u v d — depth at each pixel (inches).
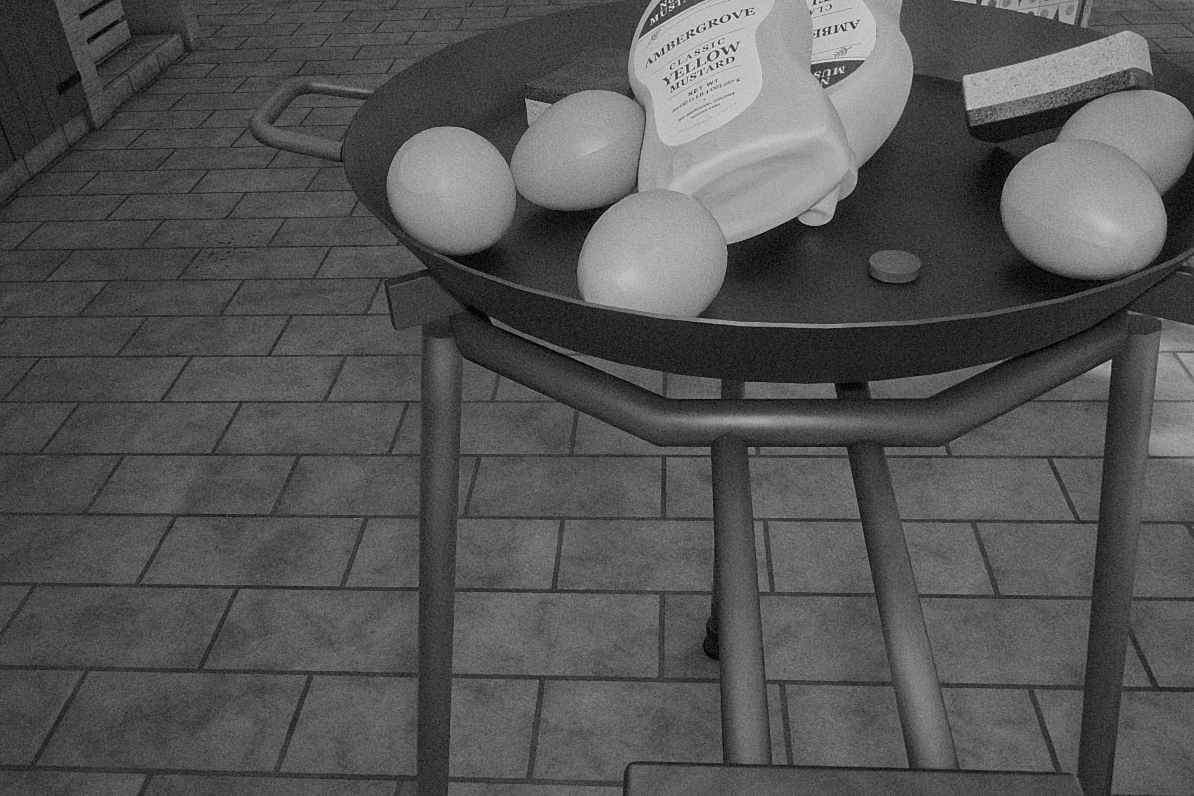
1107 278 17.75
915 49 27.95
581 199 21.00
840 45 20.56
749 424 17.72
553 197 21.01
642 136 20.74
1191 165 20.79
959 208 21.26
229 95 117.95
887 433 17.58
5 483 62.08
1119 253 17.11
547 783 43.84
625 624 50.84
